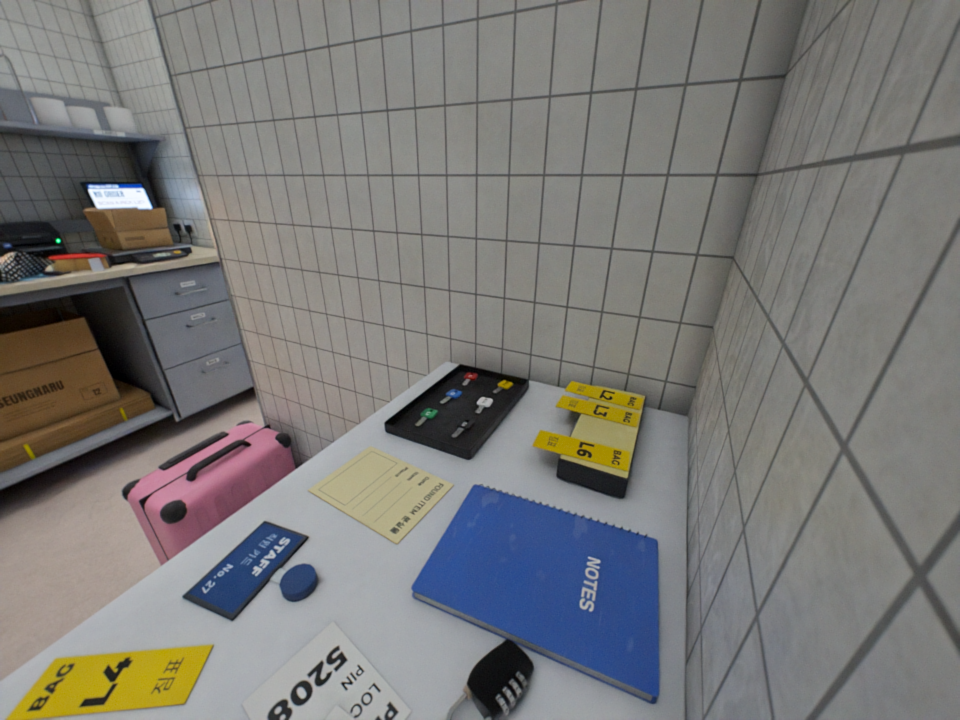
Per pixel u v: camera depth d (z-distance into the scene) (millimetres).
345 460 528
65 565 1370
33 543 1451
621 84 526
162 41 871
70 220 1973
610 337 666
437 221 731
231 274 1085
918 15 166
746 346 345
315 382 1101
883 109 180
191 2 794
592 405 600
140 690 286
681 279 583
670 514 446
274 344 1120
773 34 445
